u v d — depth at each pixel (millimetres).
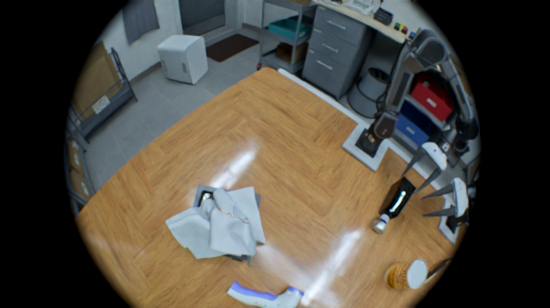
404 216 514
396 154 639
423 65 306
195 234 380
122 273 353
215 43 2332
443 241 460
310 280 415
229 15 2495
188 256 420
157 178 520
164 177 525
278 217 498
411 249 455
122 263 369
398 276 357
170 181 520
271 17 2274
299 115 690
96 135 1447
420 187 463
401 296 374
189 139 601
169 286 368
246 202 478
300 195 535
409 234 482
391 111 464
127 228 427
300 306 376
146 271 376
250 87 749
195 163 558
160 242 427
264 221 489
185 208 485
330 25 1345
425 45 270
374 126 545
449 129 398
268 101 714
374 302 374
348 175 579
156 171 531
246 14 2477
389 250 457
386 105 464
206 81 1901
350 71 1582
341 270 429
